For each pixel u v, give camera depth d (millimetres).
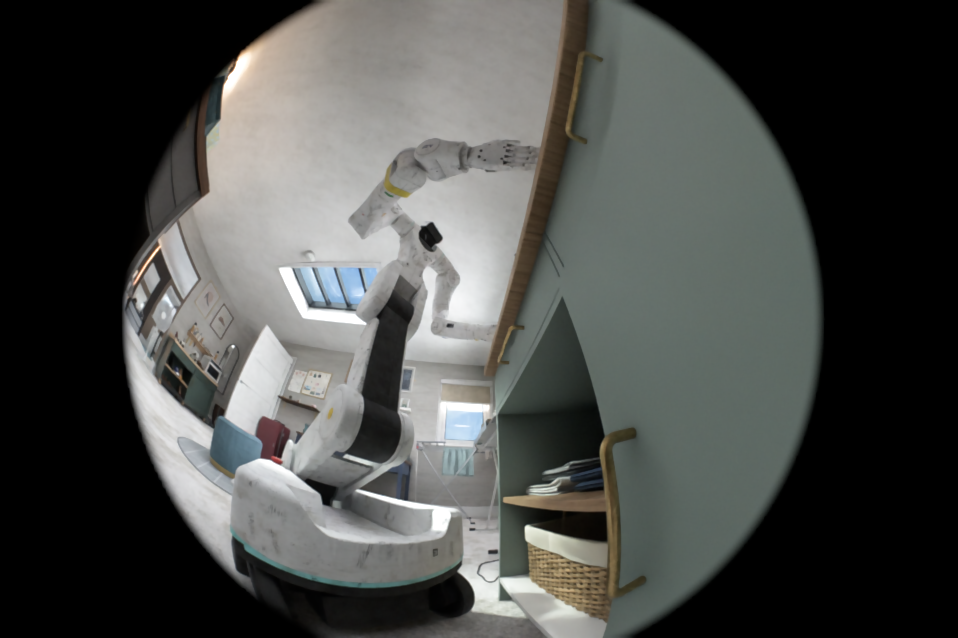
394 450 432
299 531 130
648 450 108
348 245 2052
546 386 576
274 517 119
